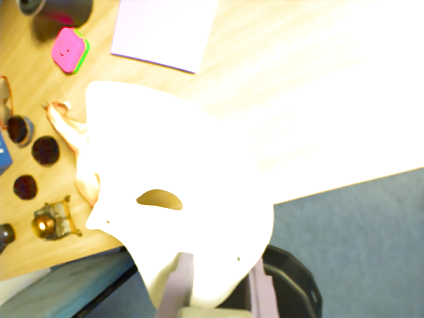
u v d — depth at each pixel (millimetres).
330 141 319
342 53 263
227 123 397
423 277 779
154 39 393
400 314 874
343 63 267
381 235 838
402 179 729
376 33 227
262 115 361
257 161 394
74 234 729
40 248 857
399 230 791
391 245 825
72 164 634
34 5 370
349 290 984
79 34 472
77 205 679
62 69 538
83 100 541
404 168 271
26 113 660
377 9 212
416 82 222
